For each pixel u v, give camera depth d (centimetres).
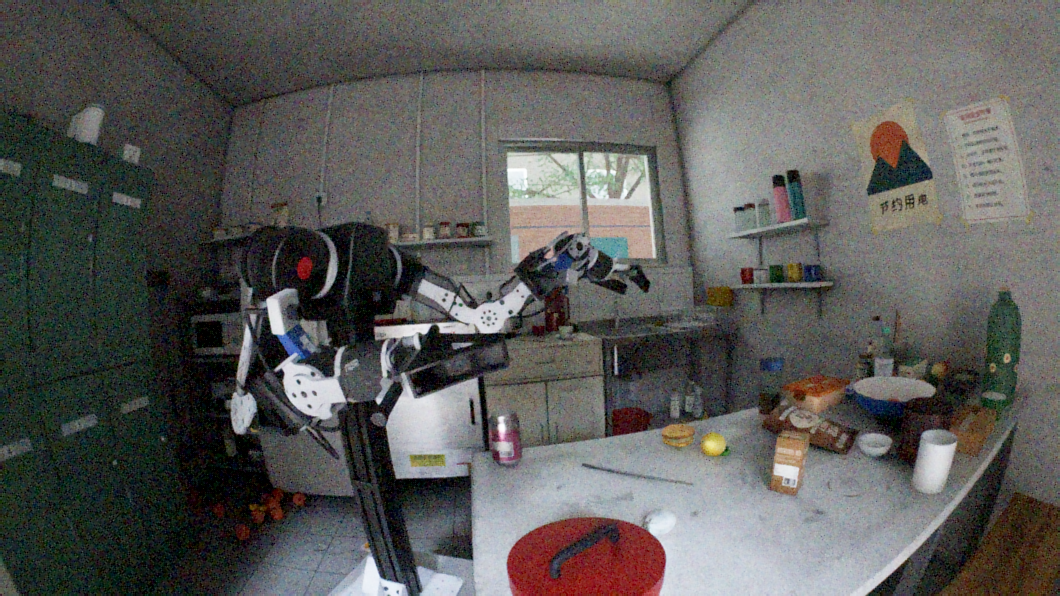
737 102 197.1
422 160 244.5
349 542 143.1
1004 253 57.6
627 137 268.9
